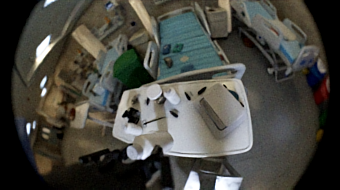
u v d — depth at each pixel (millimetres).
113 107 2121
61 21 767
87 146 1796
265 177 408
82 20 1473
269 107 897
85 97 3358
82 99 3464
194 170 460
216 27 1676
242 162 735
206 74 630
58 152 2343
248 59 1424
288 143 447
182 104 510
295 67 415
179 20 1614
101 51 2287
